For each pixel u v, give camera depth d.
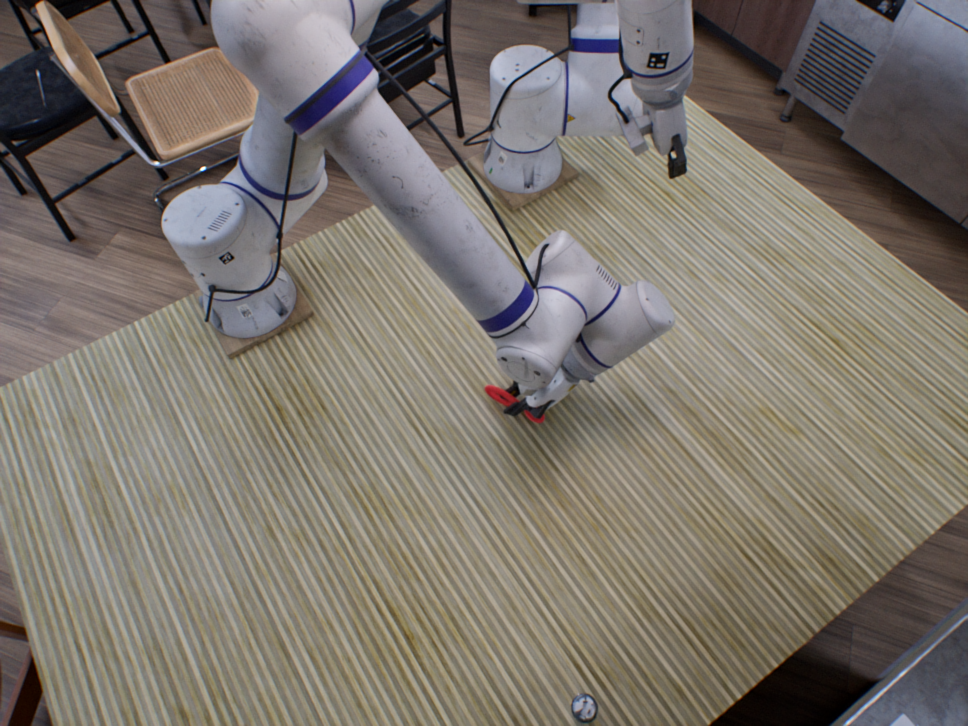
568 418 1.315
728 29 2.909
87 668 1.105
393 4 2.129
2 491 1.271
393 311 1.462
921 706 0.812
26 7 2.603
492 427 1.310
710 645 1.095
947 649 0.843
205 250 1.200
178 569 1.185
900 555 1.161
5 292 2.461
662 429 1.297
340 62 0.760
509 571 1.166
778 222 1.561
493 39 3.166
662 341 1.401
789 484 1.233
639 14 0.871
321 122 0.780
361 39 0.898
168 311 1.480
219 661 1.105
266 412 1.342
